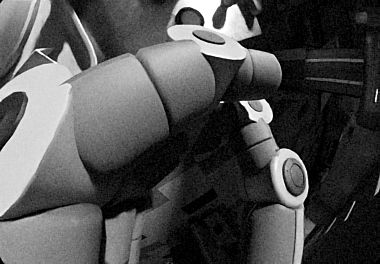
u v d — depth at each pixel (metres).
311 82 0.388
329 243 1.968
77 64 0.131
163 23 0.159
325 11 1.263
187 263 1.387
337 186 3.465
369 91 0.115
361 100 0.142
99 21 0.123
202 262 1.331
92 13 0.113
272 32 1.281
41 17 0.073
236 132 0.061
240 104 0.058
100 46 0.139
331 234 2.394
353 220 1.475
